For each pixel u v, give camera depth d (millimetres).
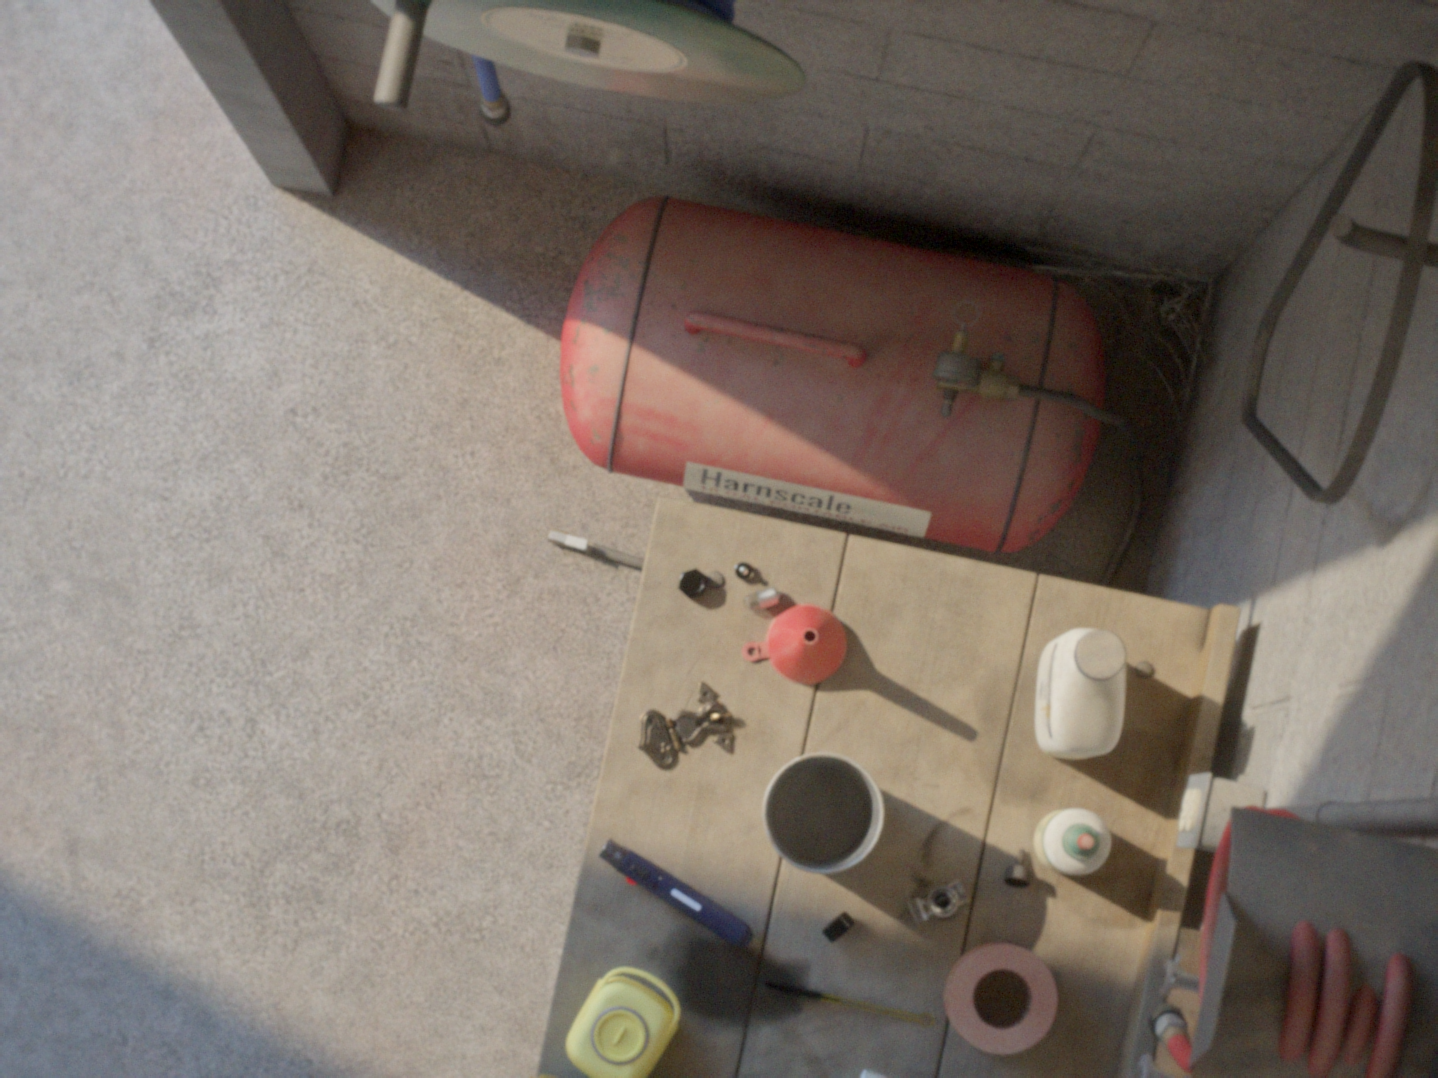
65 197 3899
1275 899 1927
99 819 3842
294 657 3857
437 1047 3821
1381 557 2420
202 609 3861
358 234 3896
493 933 3832
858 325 3567
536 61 2578
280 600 3862
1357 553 2525
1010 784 2967
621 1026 2896
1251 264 3509
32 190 3900
